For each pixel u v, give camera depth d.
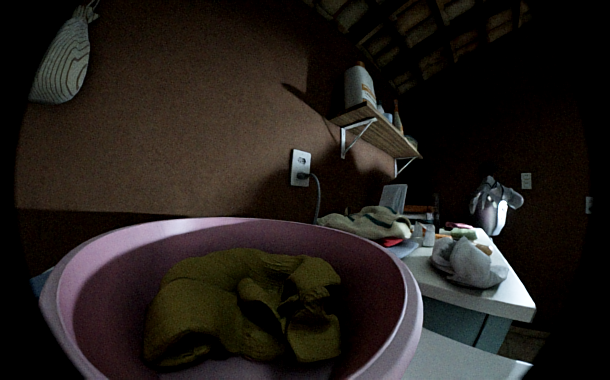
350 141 0.704
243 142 0.409
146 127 0.260
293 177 0.499
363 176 0.770
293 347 0.100
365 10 0.688
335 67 0.654
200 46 0.311
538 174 0.506
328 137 0.612
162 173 0.289
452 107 1.047
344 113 0.538
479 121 0.869
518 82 0.545
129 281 0.108
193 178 0.333
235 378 0.090
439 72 1.100
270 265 0.237
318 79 0.582
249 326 0.137
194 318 0.100
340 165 0.656
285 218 0.492
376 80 0.932
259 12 0.405
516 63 0.513
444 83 1.078
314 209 0.567
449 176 1.091
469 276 0.168
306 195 0.544
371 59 1.065
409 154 0.911
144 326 0.091
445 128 1.115
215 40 0.333
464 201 0.976
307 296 0.124
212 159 0.360
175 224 0.216
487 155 0.834
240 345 0.120
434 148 1.203
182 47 0.282
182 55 0.287
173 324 0.087
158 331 0.082
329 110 0.618
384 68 1.219
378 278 0.145
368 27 0.739
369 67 0.882
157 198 0.282
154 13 0.210
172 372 0.074
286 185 0.495
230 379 0.087
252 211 0.427
